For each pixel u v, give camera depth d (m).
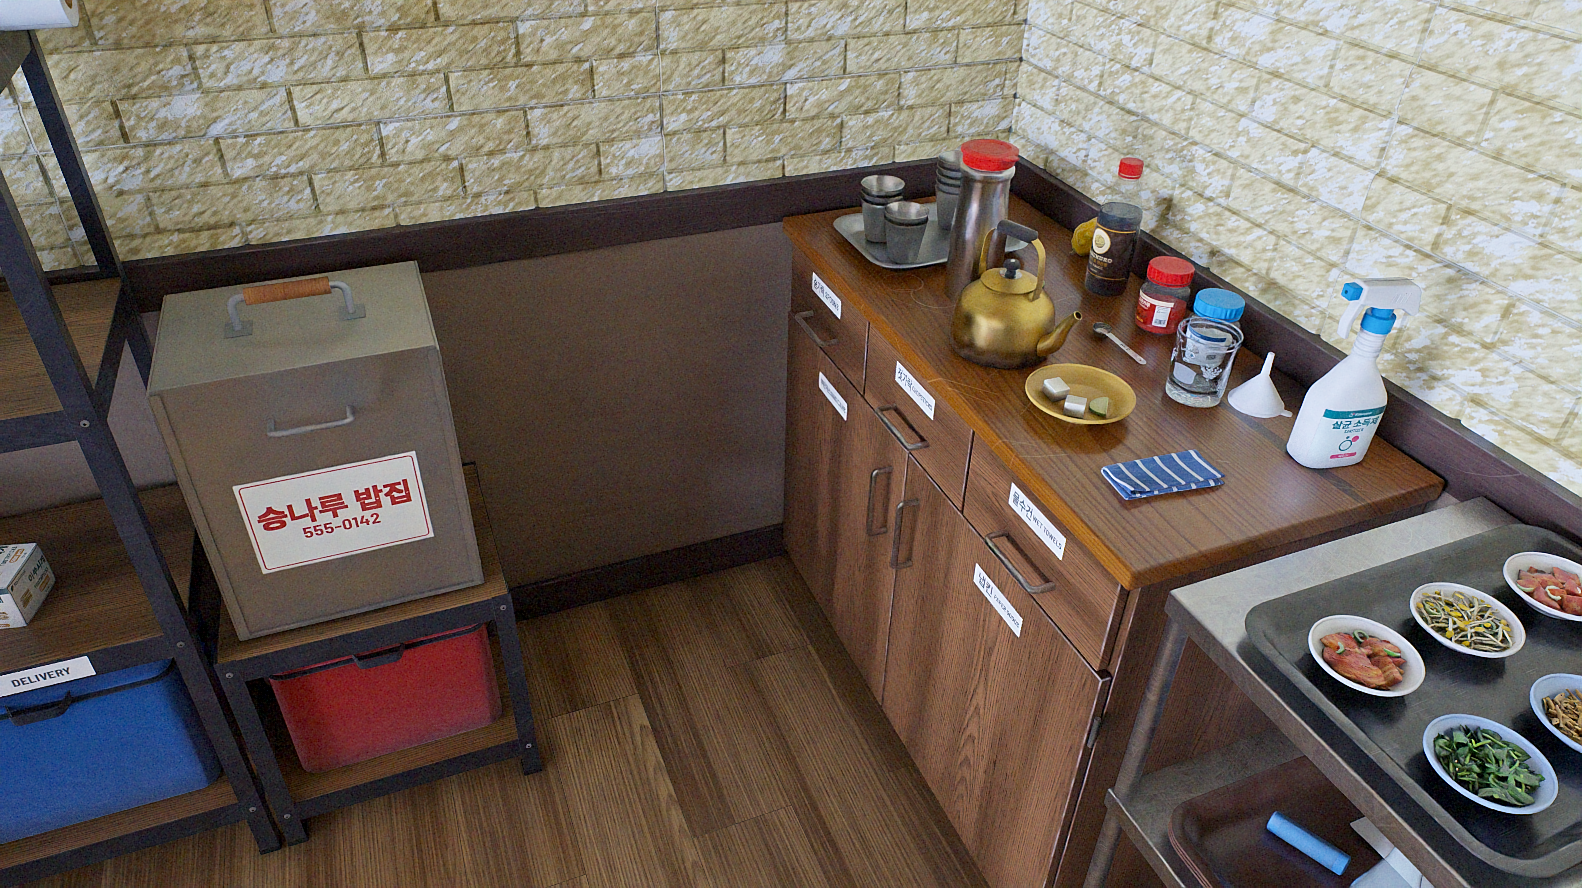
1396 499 1.256
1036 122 1.957
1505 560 1.137
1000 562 1.423
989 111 1.999
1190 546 1.167
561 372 1.951
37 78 1.381
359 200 1.648
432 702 1.792
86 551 1.611
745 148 1.849
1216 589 1.096
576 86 1.680
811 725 2.013
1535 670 1.006
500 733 1.860
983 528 1.447
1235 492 1.251
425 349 1.428
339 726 1.743
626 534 2.222
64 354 1.220
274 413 1.396
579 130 1.720
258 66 1.496
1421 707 0.966
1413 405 1.309
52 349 1.212
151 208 1.549
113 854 1.647
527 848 1.784
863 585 1.921
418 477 1.531
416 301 1.544
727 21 1.716
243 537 1.477
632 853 1.780
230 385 1.353
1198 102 1.571
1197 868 1.158
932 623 1.669
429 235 1.699
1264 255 1.510
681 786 1.893
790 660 2.150
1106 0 1.713
